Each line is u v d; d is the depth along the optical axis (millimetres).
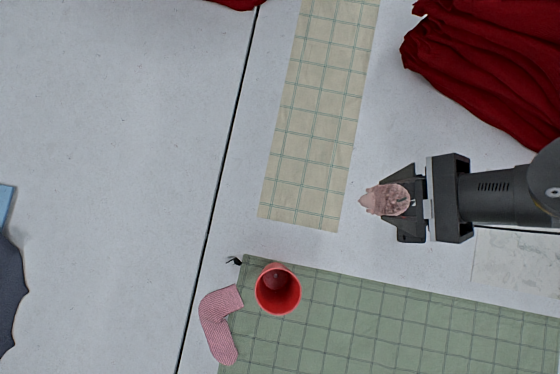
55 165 510
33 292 491
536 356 483
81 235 499
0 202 492
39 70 525
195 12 536
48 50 528
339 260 497
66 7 536
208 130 516
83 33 531
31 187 506
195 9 536
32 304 489
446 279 495
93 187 507
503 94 442
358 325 487
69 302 489
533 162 113
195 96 522
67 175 508
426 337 485
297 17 535
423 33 453
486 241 498
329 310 489
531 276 494
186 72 525
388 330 486
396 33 533
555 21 317
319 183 508
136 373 480
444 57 446
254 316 488
